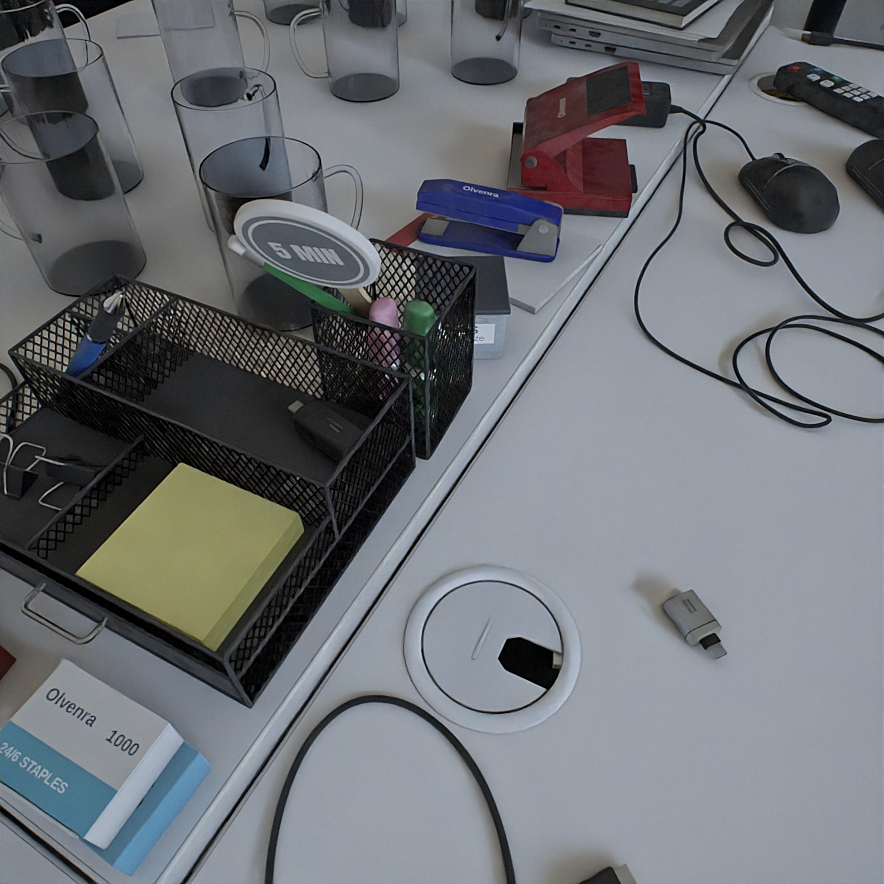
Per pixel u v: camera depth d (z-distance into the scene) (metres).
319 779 0.332
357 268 0.326
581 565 0.408
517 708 0.353
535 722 0.348
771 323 0.549
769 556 0.411
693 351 0.528
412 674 0.364
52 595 0.373
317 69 0.828
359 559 0.390
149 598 0.320
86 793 0.271
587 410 0.489
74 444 0.403
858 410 0.487
